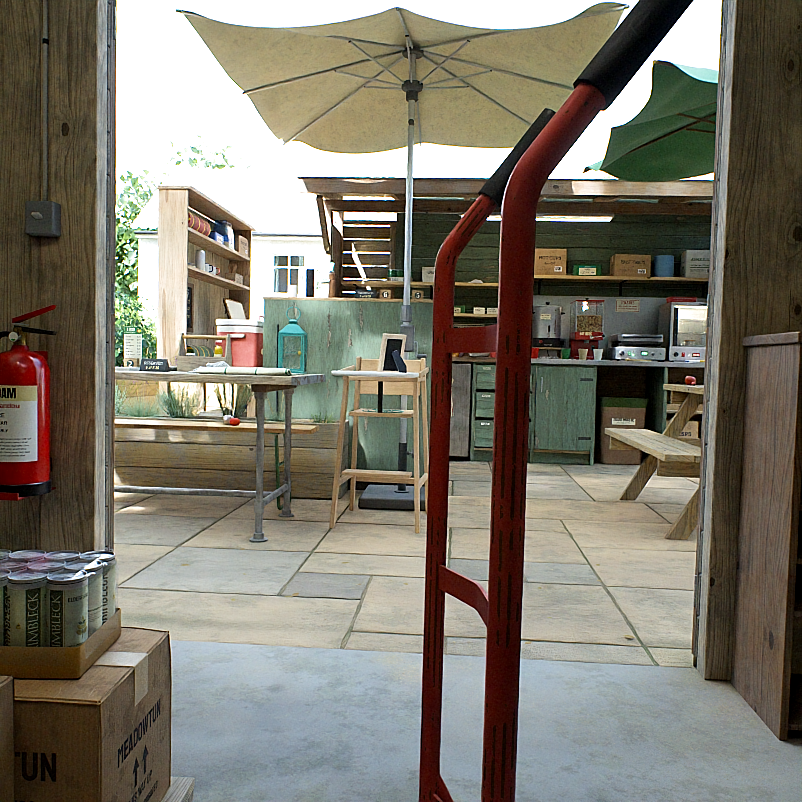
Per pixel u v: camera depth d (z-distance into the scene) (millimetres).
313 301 4647
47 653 992
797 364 1606
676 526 3559
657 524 3911
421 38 3825
